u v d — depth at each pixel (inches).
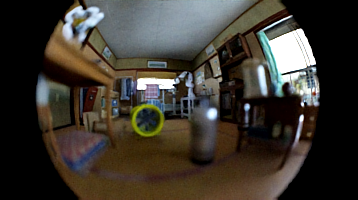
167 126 59.65
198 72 131.85
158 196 8.15
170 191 9.71
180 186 11.13
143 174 14.01
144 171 15.18
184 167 17.65
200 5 40.79
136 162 18.34
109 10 29.23
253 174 8.59
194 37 86.70
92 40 43.13
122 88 104.35
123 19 46.74
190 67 152.17
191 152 19.82
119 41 77.03
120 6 30.71
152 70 132.58
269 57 31.97
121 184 8.87
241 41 42.15
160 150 26.83
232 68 66.06
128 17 46.48
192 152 19.35
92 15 8.39
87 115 25.40
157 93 84.45
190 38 89.01
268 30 23.78
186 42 97.46
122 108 102.33
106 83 21.96
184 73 89.25
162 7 43.61
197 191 9.35
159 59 137.34
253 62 17.43
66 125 21.68
